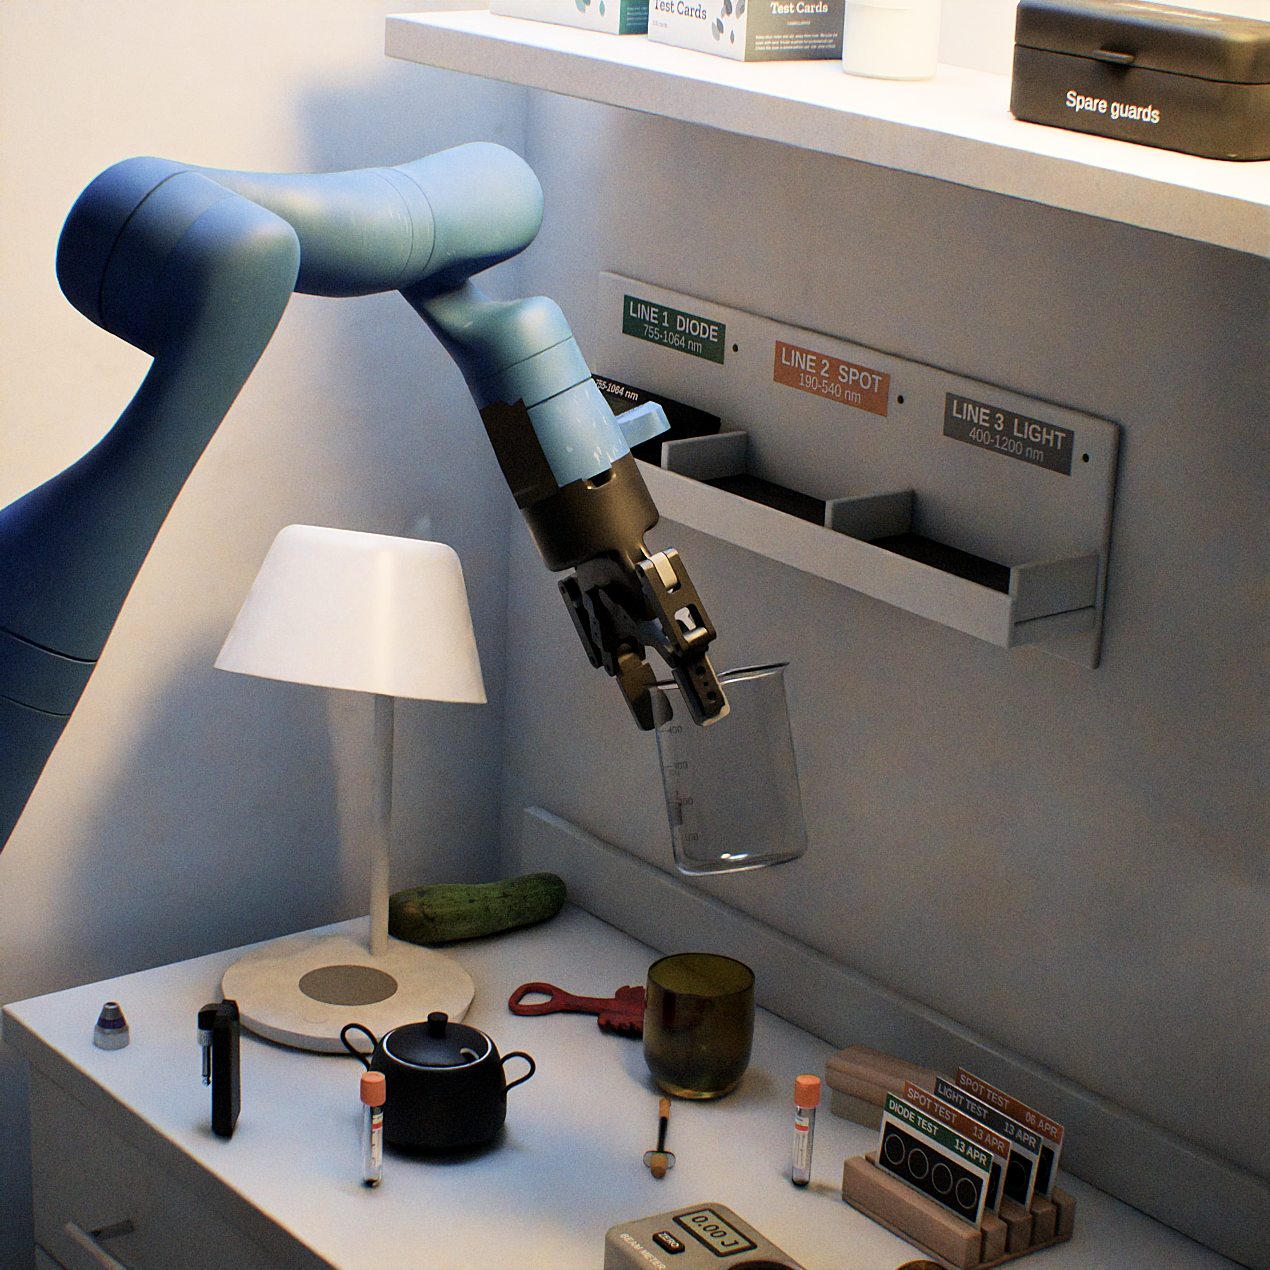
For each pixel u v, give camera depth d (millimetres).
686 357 2273
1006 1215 1948
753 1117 2135
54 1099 2243
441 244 1721
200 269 1473
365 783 2473
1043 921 2076
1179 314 1895
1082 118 1733
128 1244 2184
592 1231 1967
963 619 1963
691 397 2275
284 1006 2230
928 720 2137
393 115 2316
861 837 2212
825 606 2205
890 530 2096
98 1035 2183
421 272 1720
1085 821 2030
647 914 2406
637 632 1801
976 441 2044
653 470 2192
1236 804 1920
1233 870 1931
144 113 2179
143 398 1485
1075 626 1971
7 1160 2346
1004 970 2114
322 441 2357
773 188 2178
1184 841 1961
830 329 2154
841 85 1884
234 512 2322
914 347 2090
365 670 2103
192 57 2191
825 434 2164
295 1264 1949
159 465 1502
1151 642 1958
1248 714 1901
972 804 2114
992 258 2017
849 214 2120
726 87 1866
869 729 2188
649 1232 1896
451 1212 1982
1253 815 1910
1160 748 1965
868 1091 2114
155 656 2312
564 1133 2098
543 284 2411
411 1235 1950
